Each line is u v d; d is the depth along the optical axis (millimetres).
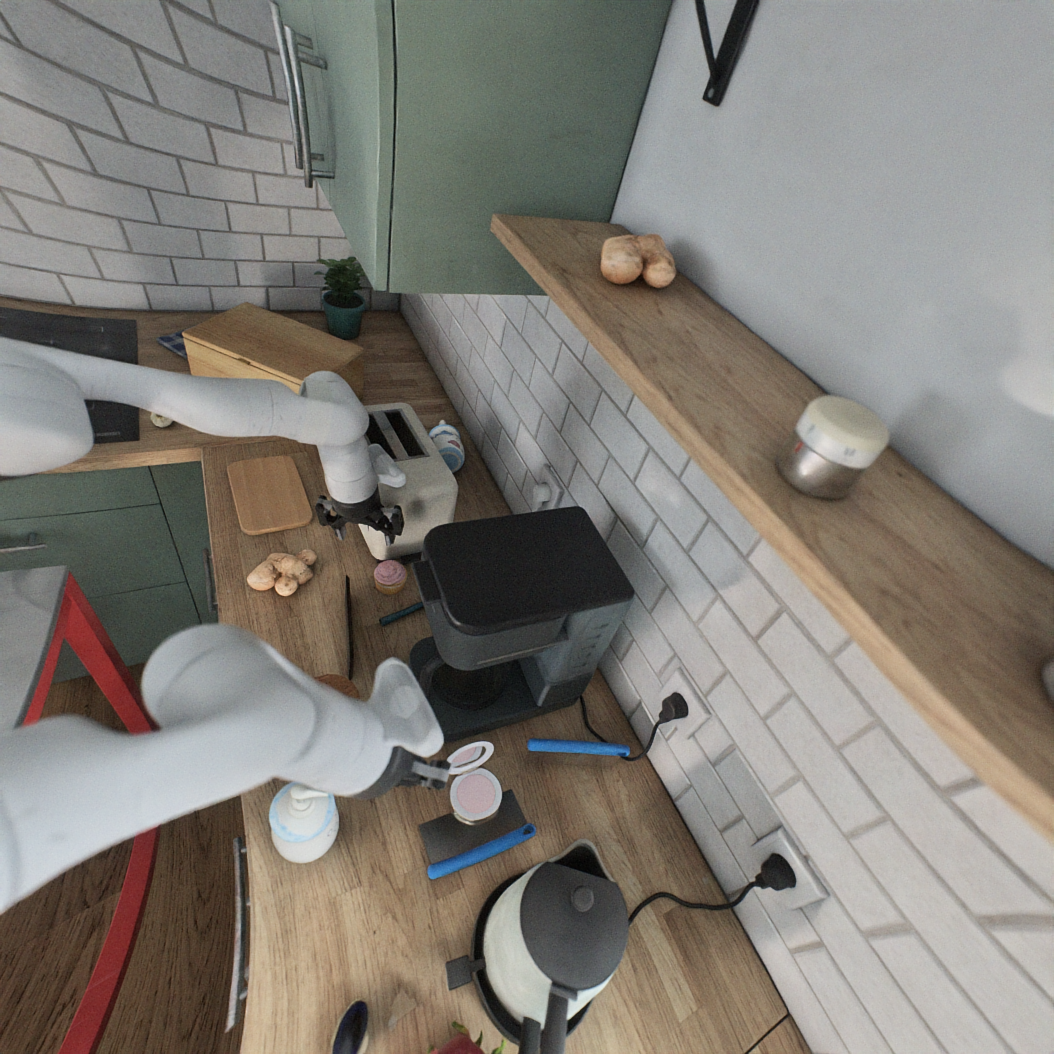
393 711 484
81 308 1520
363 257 805
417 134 666
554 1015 569
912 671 343
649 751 979
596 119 736
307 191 1529
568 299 612
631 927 804
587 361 954
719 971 794
